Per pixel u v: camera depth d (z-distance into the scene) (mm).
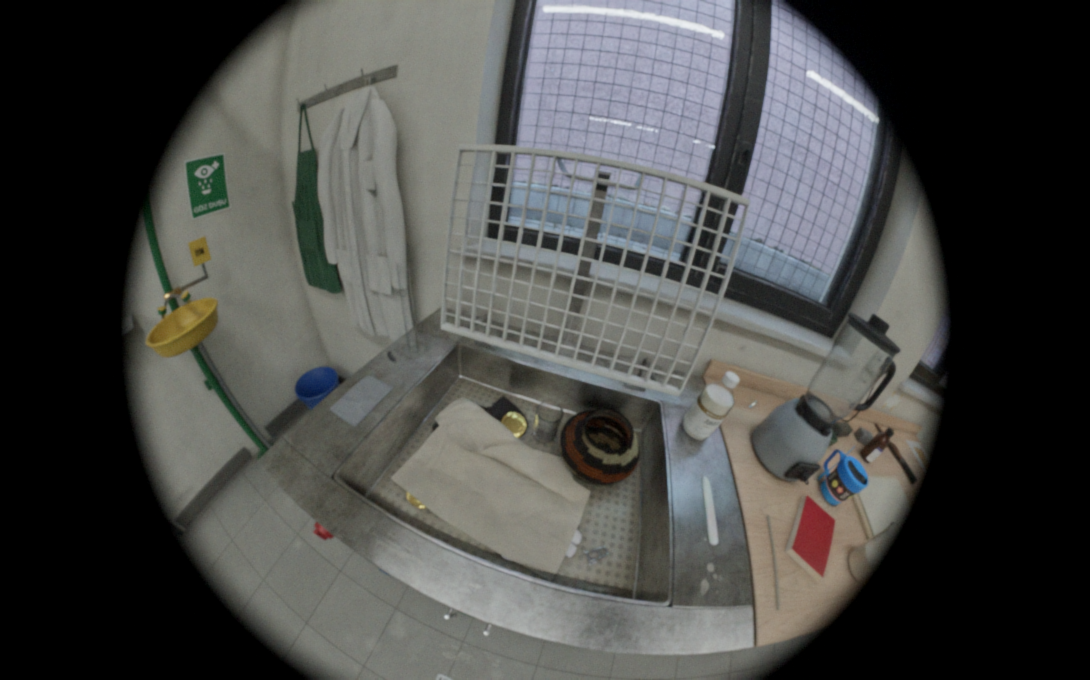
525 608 241
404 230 739
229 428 801
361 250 797
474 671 481
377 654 445
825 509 326
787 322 668
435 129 611
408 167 691
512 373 721
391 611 615
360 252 798
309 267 1000
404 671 419
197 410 620
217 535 503
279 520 743
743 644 157
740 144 489
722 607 220
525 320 520
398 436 527
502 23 452
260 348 977
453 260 819
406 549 282
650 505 460
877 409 550
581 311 781
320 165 640
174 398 498
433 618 636
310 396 1288
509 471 537
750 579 249
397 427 517
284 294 1070
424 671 441
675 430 543
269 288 970
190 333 401
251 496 762
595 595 261
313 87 581
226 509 633
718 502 386
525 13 453
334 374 1348
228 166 553
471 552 386
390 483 469
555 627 221
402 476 487
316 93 595
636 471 579
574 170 397
